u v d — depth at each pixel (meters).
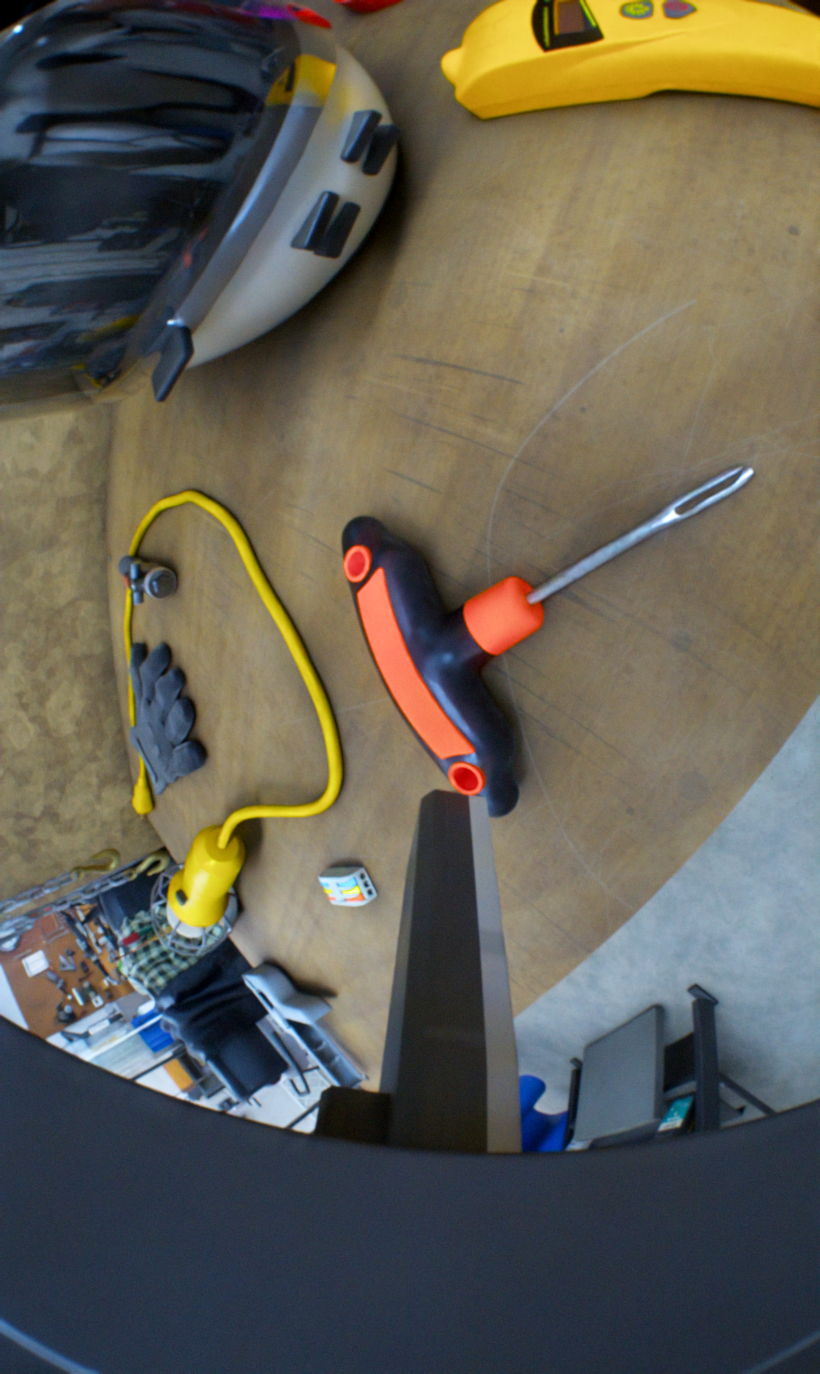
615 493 0.126
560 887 0.186
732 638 0.117
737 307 0.080
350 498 0.194
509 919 0.211
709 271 0.080
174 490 0.299
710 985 1.092
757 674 0.115
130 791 0.677
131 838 0.730
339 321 0.164
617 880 0.167
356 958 0.330
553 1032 1.580
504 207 0.103
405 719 0.172
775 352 0.080
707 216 0.070
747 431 0.095
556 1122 1.526
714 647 0.122
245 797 0.361
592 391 0.118
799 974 0.900
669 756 0.141
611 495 0.127
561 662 0.157
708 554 0.115
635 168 0.072
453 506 0.163
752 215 0.061
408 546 0.166
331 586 0.219
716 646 0.121
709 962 1.080
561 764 0.169
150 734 0.423
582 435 0.125
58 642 0.464
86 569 0.446
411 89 0.087
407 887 0.078
